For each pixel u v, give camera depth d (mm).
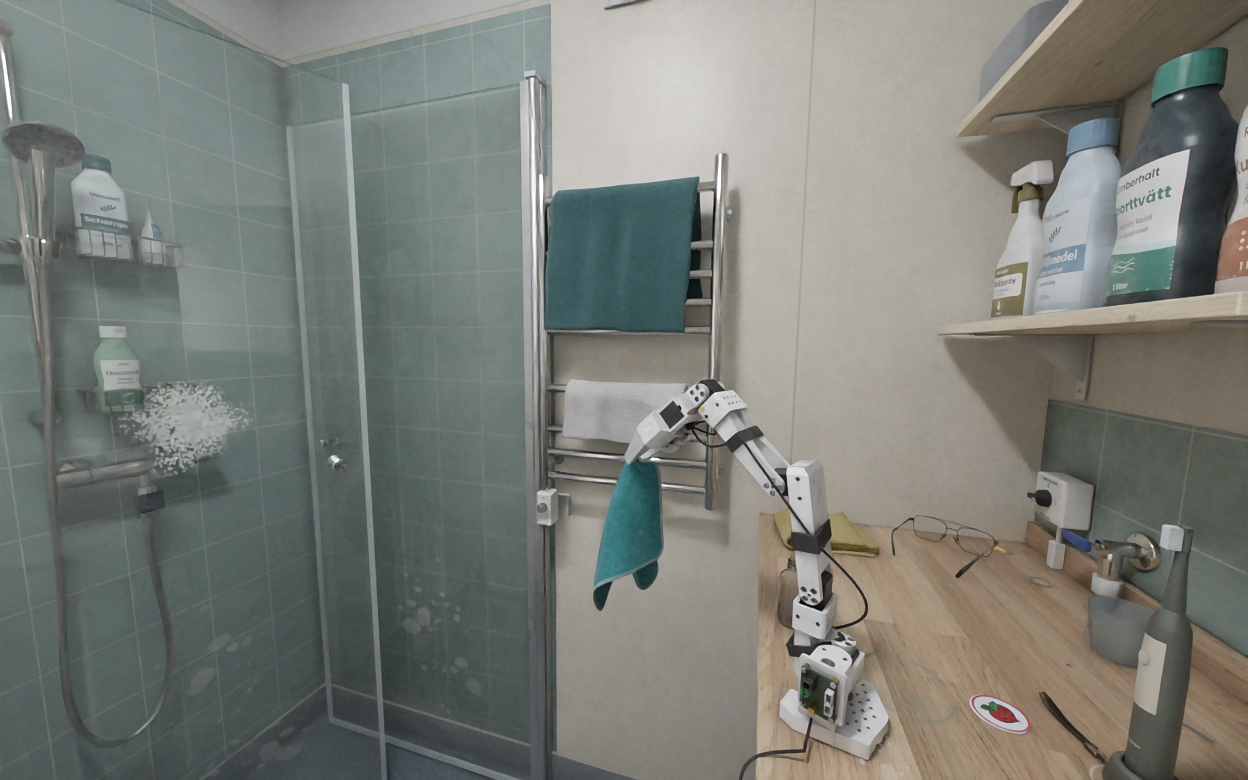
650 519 630
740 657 1086
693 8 966
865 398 946
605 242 977
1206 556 542
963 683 510
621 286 974
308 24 1270
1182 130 454
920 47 854
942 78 849
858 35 882
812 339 964
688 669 1130
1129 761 382
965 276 871
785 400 994
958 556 821
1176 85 468
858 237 918
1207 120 444
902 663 541
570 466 1170
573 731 1253
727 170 906
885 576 747
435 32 1152
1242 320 367
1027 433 868
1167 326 476
